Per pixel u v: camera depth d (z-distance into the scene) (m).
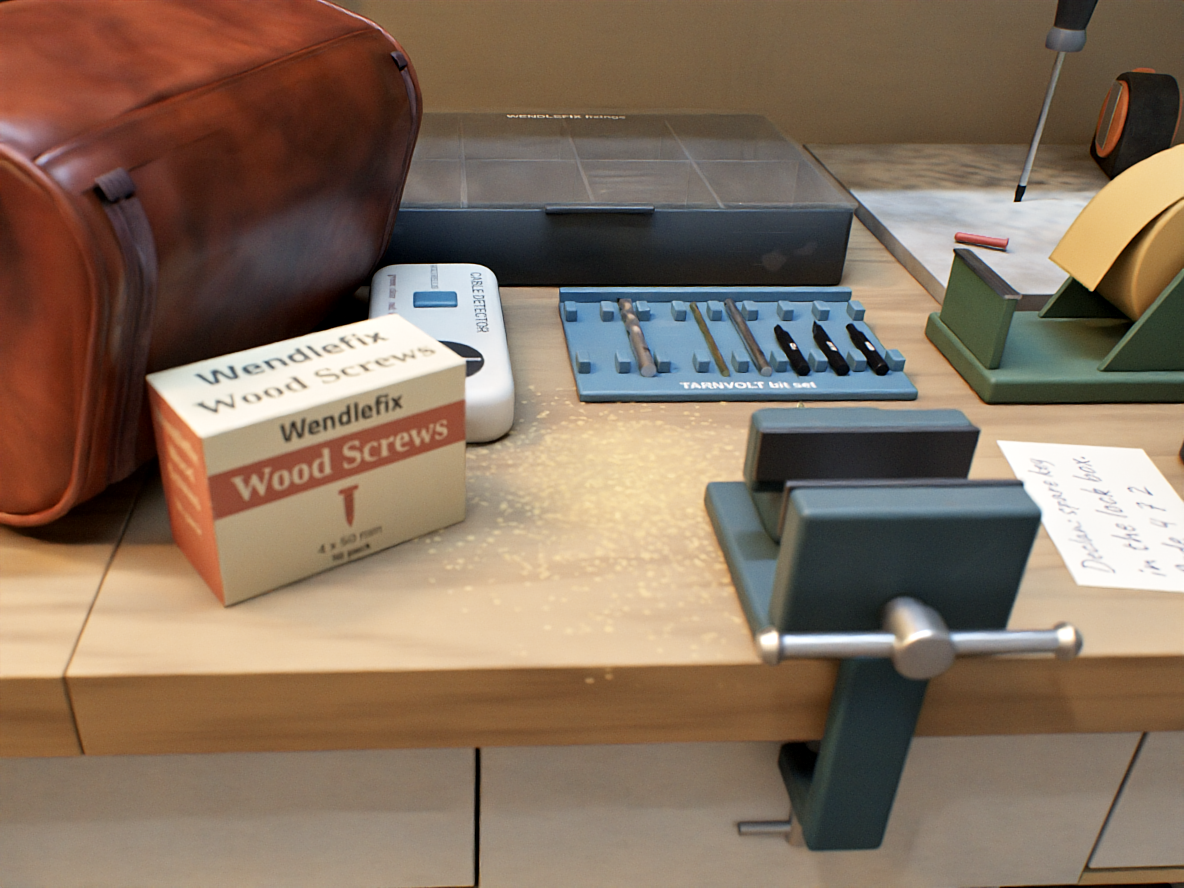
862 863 0.476
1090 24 0.851
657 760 0.437
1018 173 0.807
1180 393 0.530
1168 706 0.393
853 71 0.861
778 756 0.439
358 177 0.497
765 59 0.853
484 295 0.565
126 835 0.444
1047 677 0.383
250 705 0.372
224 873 0.459
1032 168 0.820
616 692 0.376
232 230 0.406
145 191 0.365
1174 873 0.489
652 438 0.497
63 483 0.397
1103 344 0.557
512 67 0.847
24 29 0.400
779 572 0.356
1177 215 0.500
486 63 0.845
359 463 0.396
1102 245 0.523
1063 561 0.423
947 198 0.756
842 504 0.337
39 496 0.403
